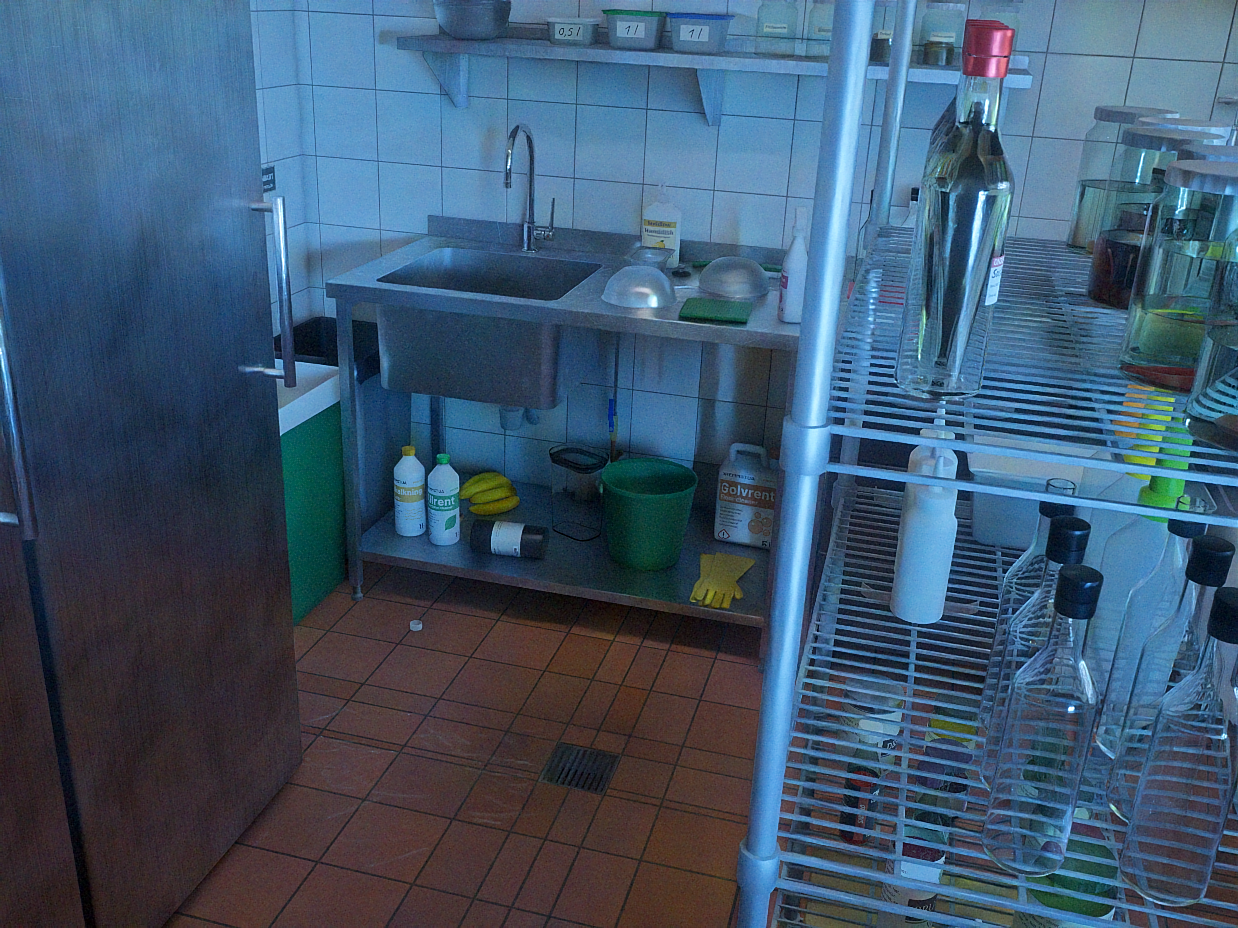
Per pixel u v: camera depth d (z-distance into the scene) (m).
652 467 3.282
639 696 2.889
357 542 3.198
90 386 1.692
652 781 2.583
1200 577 0.953
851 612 2.888
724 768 2.637
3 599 1.583
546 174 3.332
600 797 2.524
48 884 1.756
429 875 2.283
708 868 2.335
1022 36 2.893
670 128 3.196
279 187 3.408
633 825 2.445
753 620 2.963
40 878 1.736
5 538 1.571
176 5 1.760
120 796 1.900
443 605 3.263
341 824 2.408
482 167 3.374
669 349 3.424
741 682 2.967
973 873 0.969
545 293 3.310
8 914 1.680
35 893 1.730
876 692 1.214
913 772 1.093
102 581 1.780
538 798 2.512
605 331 3.455
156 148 1.761
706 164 3.205
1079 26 2.854
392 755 2.628
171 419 1.892
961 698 1.737
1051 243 1.509
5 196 1.487
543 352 2.887
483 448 3.702
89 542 1.738
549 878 2.290
